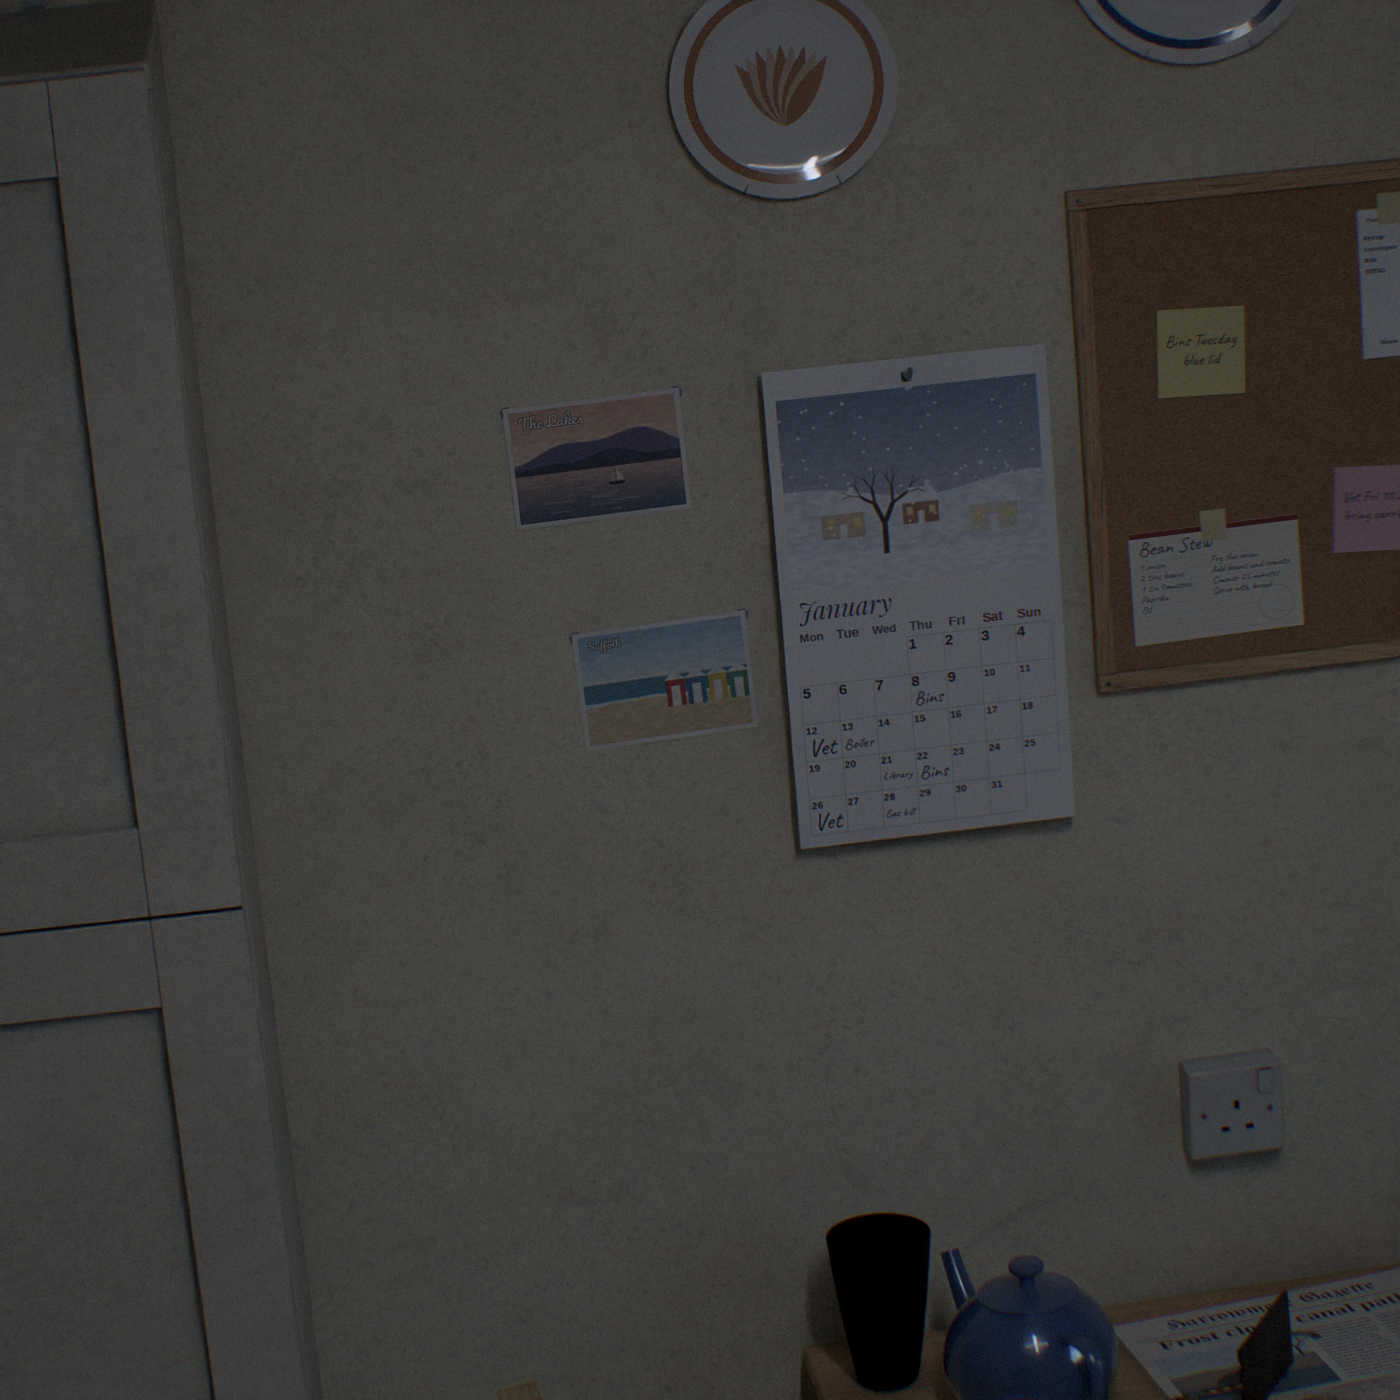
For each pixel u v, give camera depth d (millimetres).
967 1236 3332
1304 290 3159
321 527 3139
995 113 3112
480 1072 3257
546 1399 3332
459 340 3115
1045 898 3267
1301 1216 3358
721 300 3126
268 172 3071
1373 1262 3375
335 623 3158
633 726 3198
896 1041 3285
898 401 3131
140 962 2592
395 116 3069
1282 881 3284
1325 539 3209
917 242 3130
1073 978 3286
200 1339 2666
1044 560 3172
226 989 2601
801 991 3267
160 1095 2622
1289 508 3200
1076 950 3281
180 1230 2646
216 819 2574
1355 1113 3340
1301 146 3140
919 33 3092
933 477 3148
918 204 3123
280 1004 3228
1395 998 3319
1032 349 3132
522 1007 3247
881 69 3079
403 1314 3302
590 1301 3314
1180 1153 3333
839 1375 3254
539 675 3183
